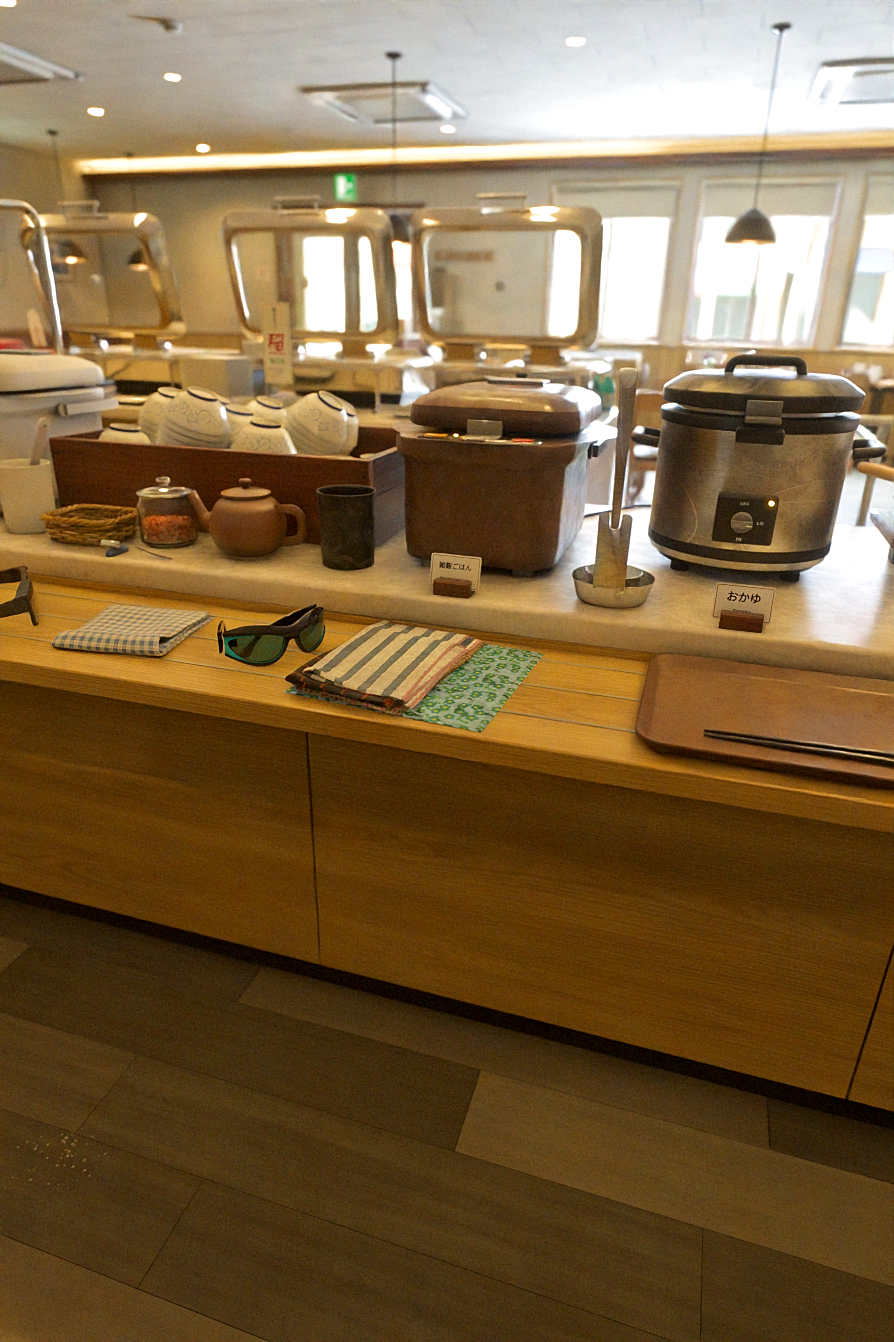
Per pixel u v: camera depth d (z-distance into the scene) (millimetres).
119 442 1363
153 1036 1391
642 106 5912
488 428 1128
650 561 1267
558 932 1230
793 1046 1180
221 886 1413
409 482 1160
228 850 1374
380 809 1242
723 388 1084
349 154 7885
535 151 7480
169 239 8833
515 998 1307
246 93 5799
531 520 1120
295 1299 1024
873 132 6539
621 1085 1321
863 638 971
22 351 1502
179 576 1189
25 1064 1335
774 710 881
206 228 8666
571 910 1207
